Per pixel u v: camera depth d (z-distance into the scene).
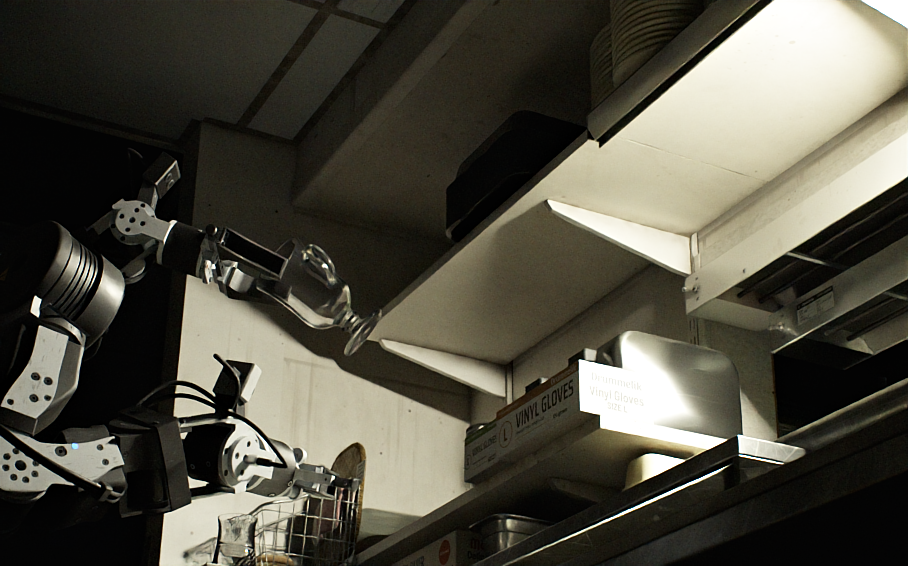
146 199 1.849
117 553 5.811
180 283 3.102
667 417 2.282
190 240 1.816
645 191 2.461
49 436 5.035
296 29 2.909
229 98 3.133
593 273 2.740
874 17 2.021
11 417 1.286
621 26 2.219
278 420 3.047
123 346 4.334
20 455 1.268
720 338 2.514
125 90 3.106
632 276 2.750
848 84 2.169
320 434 3.080
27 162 3.393
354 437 3.115
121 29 2.908
